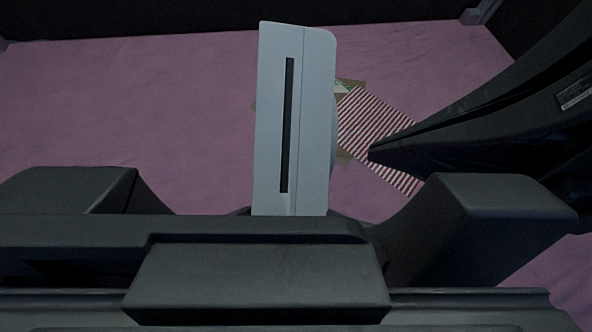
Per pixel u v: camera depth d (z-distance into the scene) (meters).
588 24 0.078
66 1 0.554
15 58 0.583
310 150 0.128
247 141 0.508
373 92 0.595
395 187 0.476
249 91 0.574
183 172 0.467
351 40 0.686
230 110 0.545
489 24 0.751
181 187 0.453
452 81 0.630
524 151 0.109
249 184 0.463
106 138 0.493
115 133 0.500
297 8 0.651
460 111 0.117
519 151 0.110
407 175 0.490
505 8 0.699
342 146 0.509
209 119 0.530
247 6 0.628
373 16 0.715
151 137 0.500
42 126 0.498
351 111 0.555
